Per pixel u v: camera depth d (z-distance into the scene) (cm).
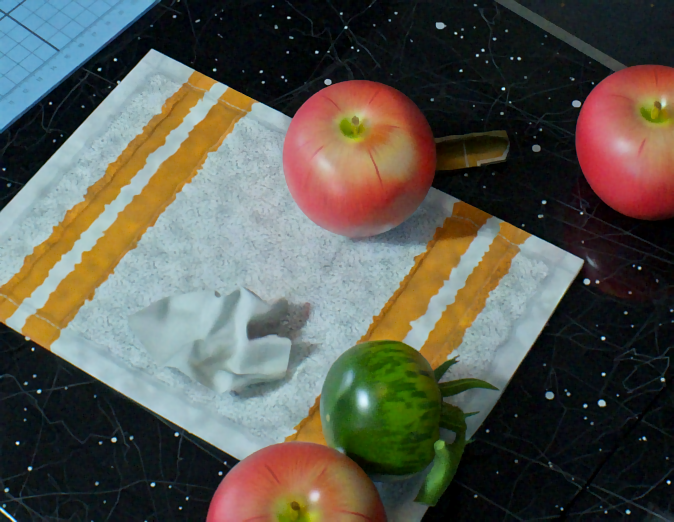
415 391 75.1
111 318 83.9
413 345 82.8
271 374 81.6
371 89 84.5
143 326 82.9
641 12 220.2
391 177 82.1
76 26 96.0
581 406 81.2
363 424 74.7
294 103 92.8
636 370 82.4
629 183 83.6
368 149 82.1
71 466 79.4
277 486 71.8
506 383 81.5
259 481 71.8
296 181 83.3
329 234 86.9
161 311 83.8
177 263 85.9
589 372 82.3
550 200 88.7
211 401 81.0
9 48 95.0
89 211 87.9
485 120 92.0
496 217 88.0
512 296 84.5
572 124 91.8
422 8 97.1
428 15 96.7
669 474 79.0
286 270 85.6
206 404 80.9
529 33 95.8
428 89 93.4
